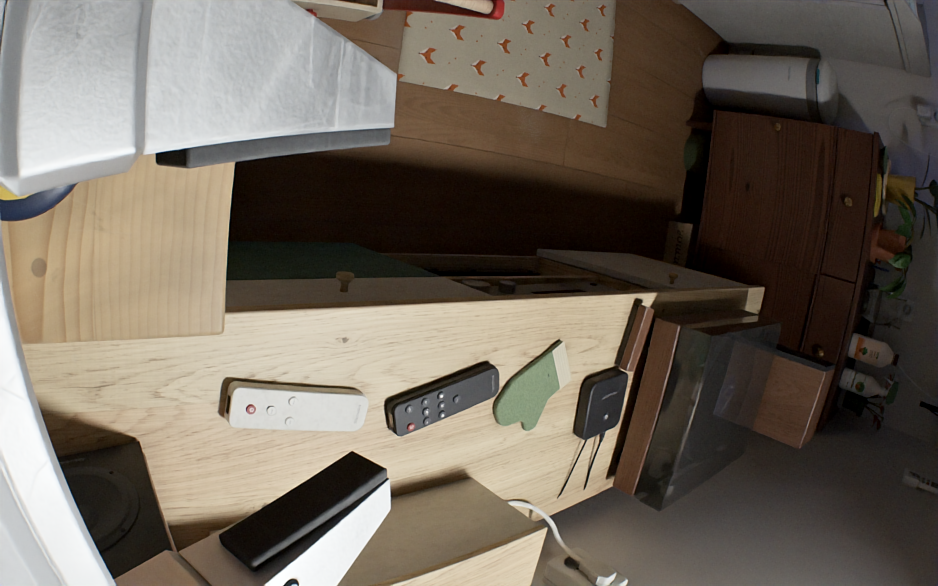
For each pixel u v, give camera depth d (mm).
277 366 509
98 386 392
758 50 1867
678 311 984
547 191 1482
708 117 1975
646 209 1812
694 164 1870
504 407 717
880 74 1454
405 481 652
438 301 624
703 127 1807
